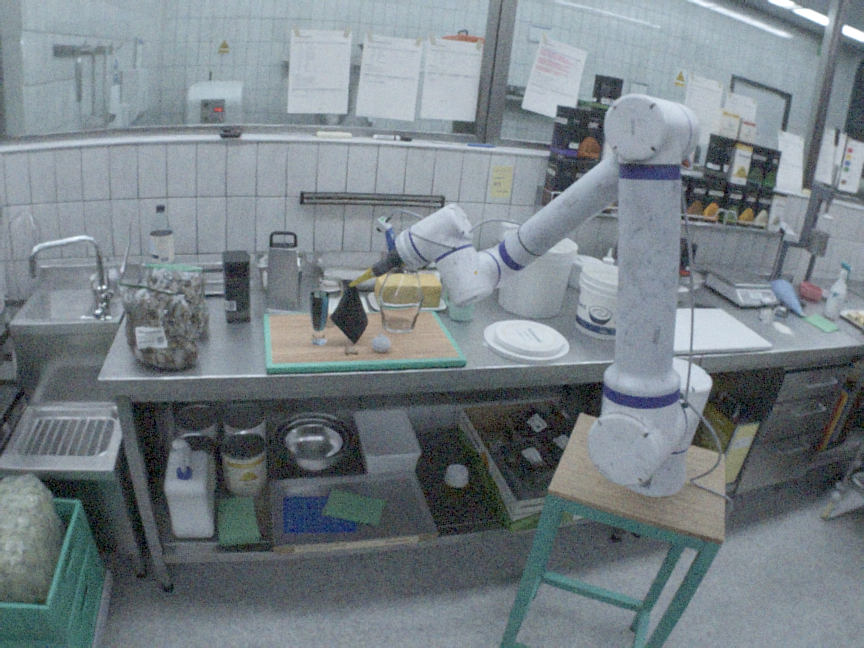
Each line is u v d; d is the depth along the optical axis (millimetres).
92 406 1711
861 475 2272
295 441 2204
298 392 1524
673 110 952
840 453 2498
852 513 2358
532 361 1641
